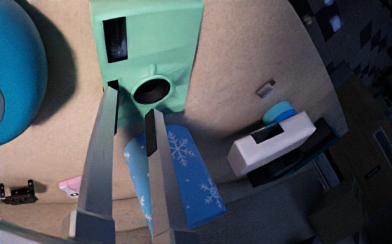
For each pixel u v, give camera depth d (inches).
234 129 14.95
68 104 7.26
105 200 3.03
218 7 6.42
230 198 28.02
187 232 3.52
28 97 4.11
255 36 8.15
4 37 2.93
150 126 5.21
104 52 4.55
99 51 4.49
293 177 50.67
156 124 5.22
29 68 3.72
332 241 36.25
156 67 5.49
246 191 31.52
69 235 2.28
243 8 6.77
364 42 95.66
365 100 91.90
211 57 8.27
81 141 9.32
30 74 3.81
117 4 4.09
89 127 8.78
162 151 4.71
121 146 11.00
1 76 3.35
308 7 58.15
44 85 4.55
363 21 76.57
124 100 6.12
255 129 16.74
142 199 9.77
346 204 36.15
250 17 7.22
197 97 10.11
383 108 267.50
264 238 27.88
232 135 15.72
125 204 18.11
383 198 75.81
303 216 40.89
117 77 5.37
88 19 5.13
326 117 25.83
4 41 2.95
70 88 6.74
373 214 84.30
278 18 7.71
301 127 13.22
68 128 8.26
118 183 14.95
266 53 9.34
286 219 35.34
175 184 4.29
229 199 27.75
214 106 11.36
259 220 30.03
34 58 3.79
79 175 11.83
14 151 7.82
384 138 87.57
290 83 12.78
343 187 46.47
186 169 9.73
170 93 6.61
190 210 8.65
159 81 6.02
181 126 11.44
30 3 3.97
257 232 27.85
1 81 3.45
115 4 4.08
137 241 17.03
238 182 31.71
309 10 59.49
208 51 7.94
